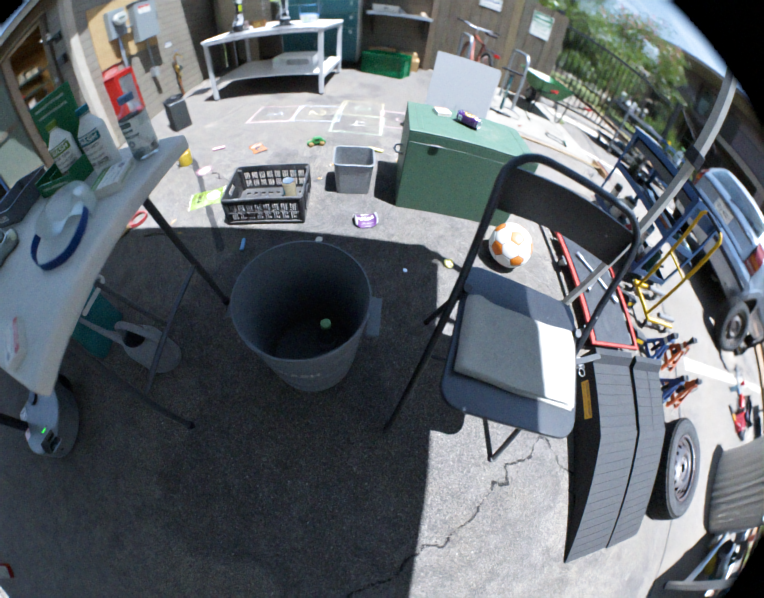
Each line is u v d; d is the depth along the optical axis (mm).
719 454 695
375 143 1711
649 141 794
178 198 1445
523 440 923
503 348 569
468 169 1118
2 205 380
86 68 948
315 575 714
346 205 1402
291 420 949
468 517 806
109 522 700
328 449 911
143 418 910
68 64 771
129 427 888
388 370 1037
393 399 991
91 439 841
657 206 441
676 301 1308
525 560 707
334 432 937
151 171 422
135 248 1275
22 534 496
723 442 727
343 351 677
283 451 901
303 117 1899
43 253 333
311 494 843
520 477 861
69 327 303
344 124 1839
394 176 1536
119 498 756
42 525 583
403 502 837
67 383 898
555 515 779
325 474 874
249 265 711
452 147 1034
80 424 861
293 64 2102
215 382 993
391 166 1584
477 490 849
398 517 814
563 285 1251
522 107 2576
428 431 944
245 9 1860
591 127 2965
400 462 897
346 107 2009
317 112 1947
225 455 882
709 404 907
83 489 737
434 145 1041
